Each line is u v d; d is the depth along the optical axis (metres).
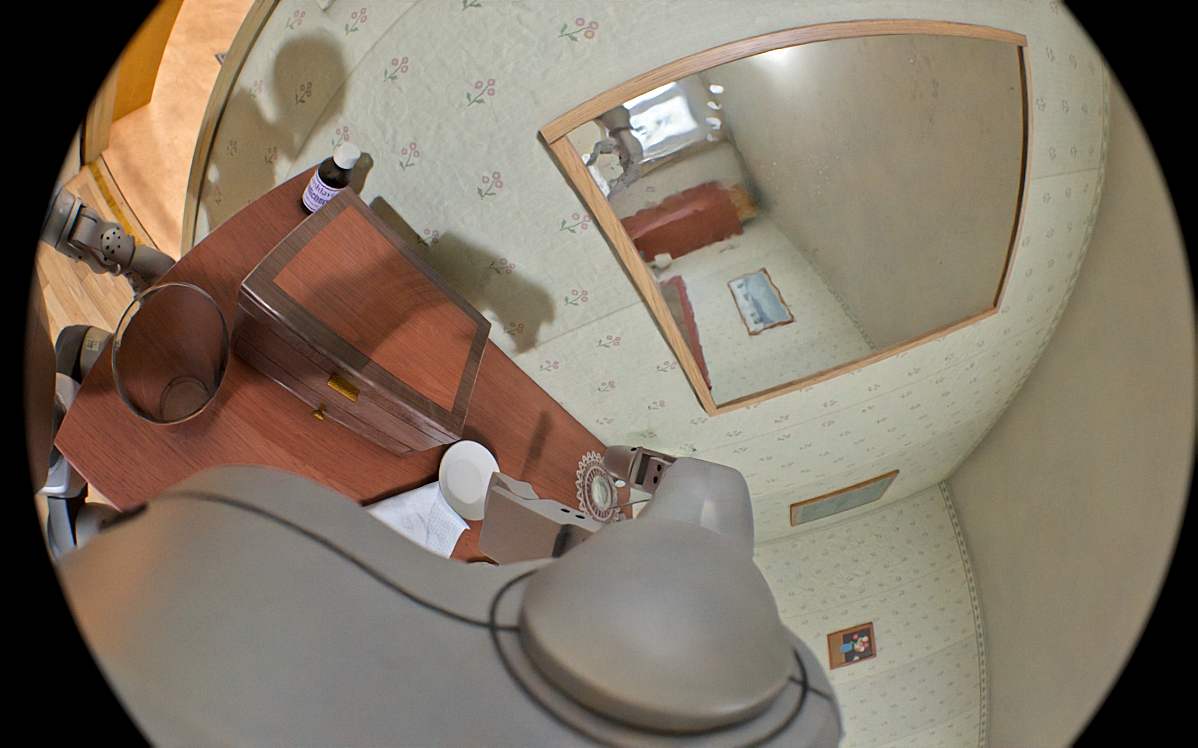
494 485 0.134
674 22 0.203
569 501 0.615
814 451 0.893
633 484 0.194
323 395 0.230
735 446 0.849
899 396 0.679
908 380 0.628
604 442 0.830
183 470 0.103
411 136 0.288
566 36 0.218
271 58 0.126
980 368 0.578
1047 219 0.207
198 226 0.266
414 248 0.415
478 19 0.190
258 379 0.195
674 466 0.122
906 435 0.853
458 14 0.180
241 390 0.176
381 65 0.205
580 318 0.527
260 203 0.197
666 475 0.115
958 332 0.491
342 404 0.242
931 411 0.743
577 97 0.276
